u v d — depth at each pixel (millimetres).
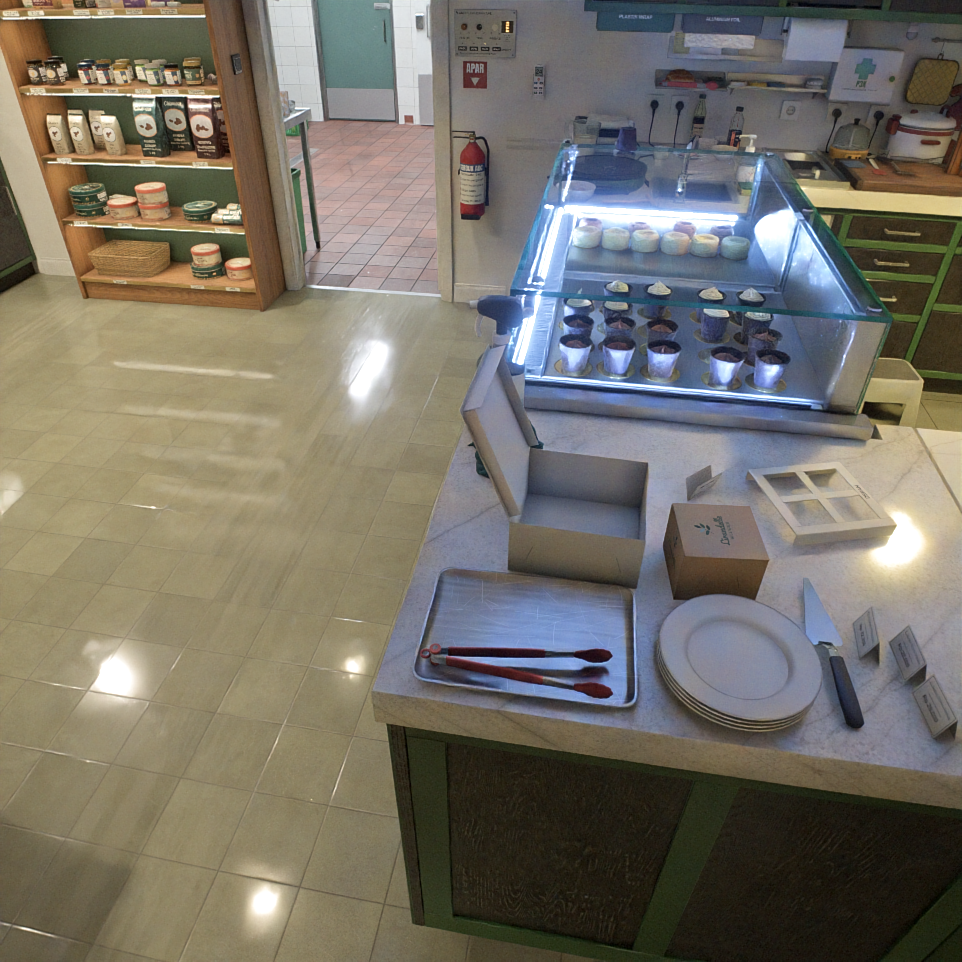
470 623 1031
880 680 951
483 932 1416
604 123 3286
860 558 1141
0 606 2285
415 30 7848
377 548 2514
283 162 3963
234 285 4076
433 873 1292
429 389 3404
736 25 2987
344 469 2889
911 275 3055
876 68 3107
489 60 3452
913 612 1048
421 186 6251
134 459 2943
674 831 1076
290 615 2263
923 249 2983
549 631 1019
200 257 4074
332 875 1627
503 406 1127
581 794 1057
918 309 3134
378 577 2399
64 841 1681
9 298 4299
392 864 1648
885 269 3059
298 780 1815
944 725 868
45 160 3788
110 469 2887
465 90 3551
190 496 2747
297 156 7151
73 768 1834
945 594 1077
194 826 1716
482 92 3543
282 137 3904
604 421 1467
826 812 979
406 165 6852
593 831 1116
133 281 4147
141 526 2605
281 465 2910
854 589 1086
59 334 3892
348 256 4846
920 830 968
